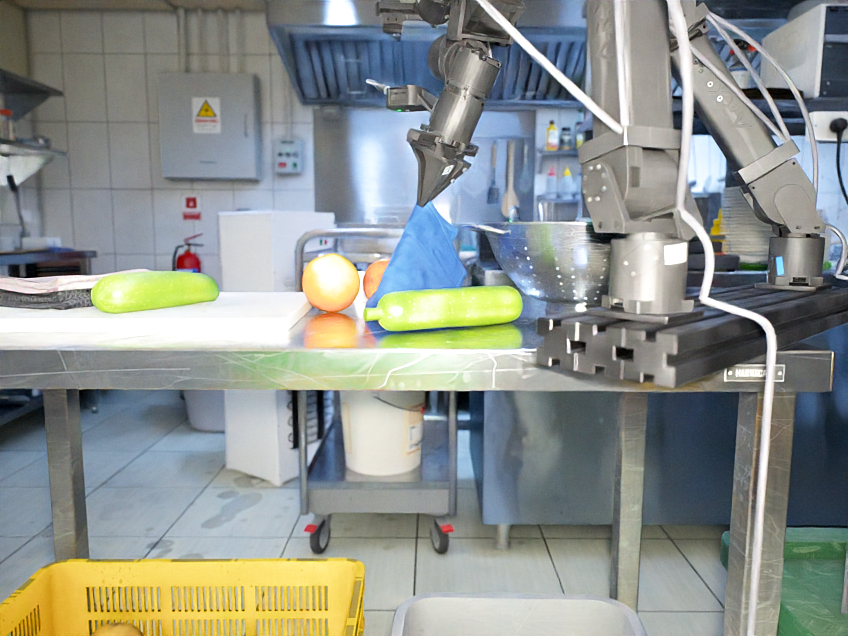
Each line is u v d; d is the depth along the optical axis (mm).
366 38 3430
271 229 2362
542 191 4065
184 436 3067
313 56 3564
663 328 498
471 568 1886
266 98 3989
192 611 1108
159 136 4016
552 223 777
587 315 570
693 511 1905
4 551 1970
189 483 2502
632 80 526
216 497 2374
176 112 3862
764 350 595
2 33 3711
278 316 732
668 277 519
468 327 759
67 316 722
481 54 783
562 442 1877
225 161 3899
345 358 620
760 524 518
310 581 1106
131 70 3966
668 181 532
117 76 3970
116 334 695
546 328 536
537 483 1893
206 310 782
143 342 648
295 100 3991
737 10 2207
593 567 1895
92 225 4085
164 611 1106
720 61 798
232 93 3848
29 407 2860
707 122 826
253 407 2522
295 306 827
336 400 2569
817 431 1875
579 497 1899
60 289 767
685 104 437
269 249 2379
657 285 519
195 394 3097
